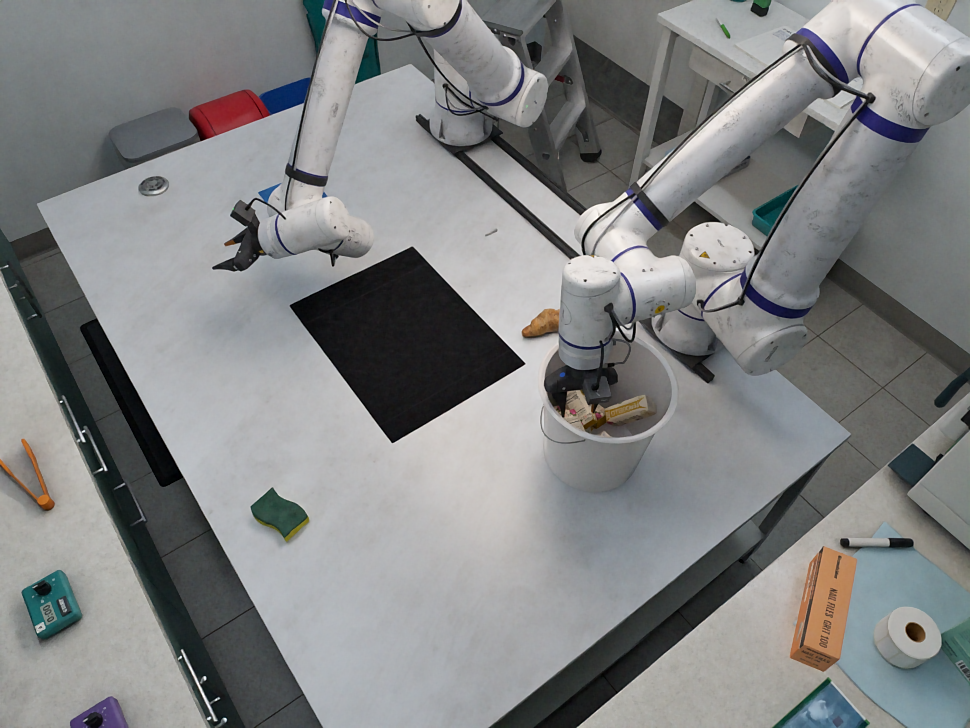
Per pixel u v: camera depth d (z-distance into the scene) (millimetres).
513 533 1559
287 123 2403
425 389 1775
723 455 1687
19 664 1228
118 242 2054
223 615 2179
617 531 1568
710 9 2630
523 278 2007
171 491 2418
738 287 1562
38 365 1606
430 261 2037
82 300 2910
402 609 1456
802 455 1692
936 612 1322
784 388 1806
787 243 1427
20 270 2757
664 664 1259
